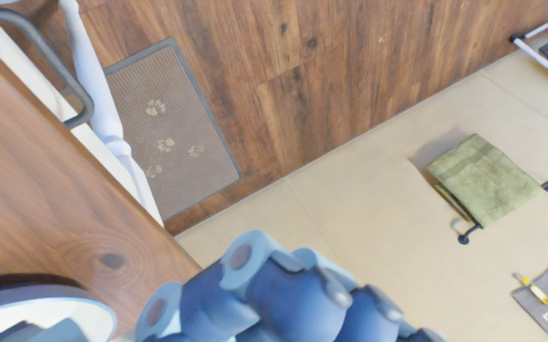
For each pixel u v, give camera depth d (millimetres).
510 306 1313
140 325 72
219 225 1716
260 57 1242
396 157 1756
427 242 1497
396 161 1744
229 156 1511
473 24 1670
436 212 1563
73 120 303
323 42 1327
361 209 1634
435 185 1583
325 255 1542
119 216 280
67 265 291
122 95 1095
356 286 64
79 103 1050
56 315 320
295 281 54
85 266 302
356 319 58
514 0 1689
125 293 359
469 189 1497
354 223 1601
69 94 1020
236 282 62
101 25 940
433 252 1470
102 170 254
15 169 213
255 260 62
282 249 67
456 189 1508
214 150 1440
